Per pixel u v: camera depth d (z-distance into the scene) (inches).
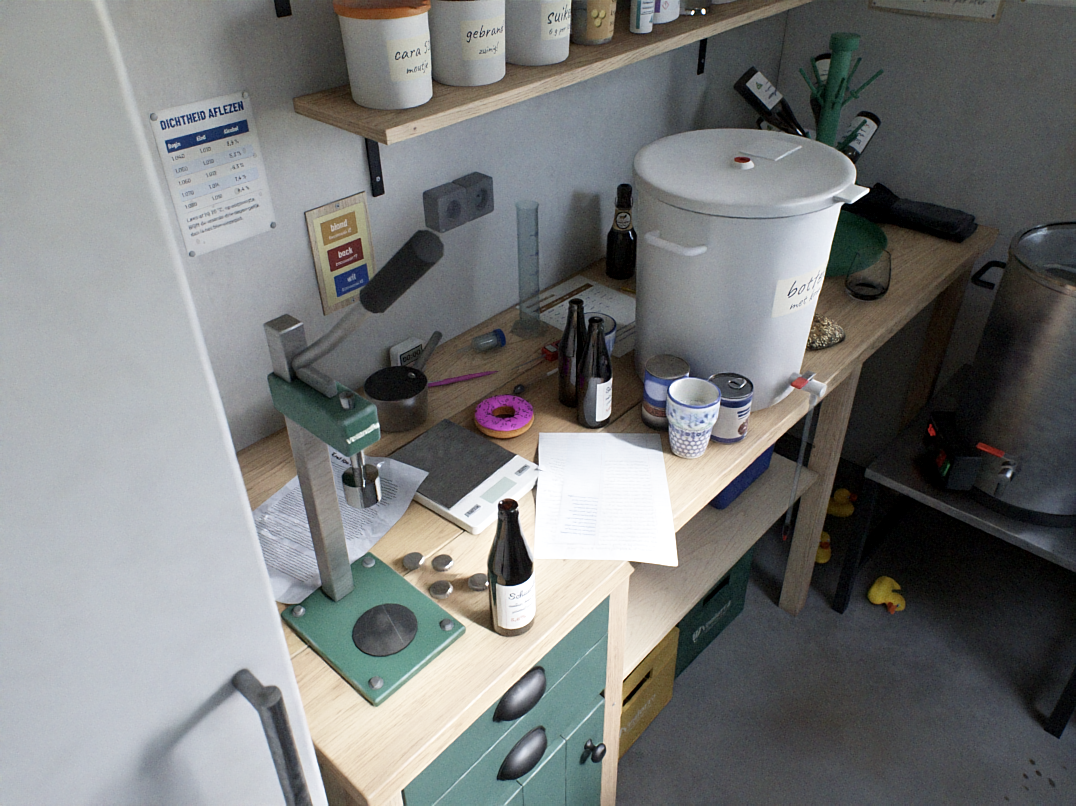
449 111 48.16
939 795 72.37
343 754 38.93
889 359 97.62
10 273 19.43
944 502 73.78
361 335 61.30
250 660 29.89
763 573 92.25
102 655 25.22
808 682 81.14
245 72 47.65
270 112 49.63
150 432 23.53
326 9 49.86
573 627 48.85
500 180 66.03
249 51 47.38
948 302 87.68
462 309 68.37
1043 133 77.93
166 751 28.60
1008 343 67.09
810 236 52.43
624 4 69.19
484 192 63.33
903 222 83.96
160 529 25.00
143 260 21.54
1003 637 85.37
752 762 74.63
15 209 19.02
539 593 46.38
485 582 46.75
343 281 57.85
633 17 61.88
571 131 70.18
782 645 84.59
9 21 17.74
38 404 21.00
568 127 69.71
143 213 21.10
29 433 21.11
